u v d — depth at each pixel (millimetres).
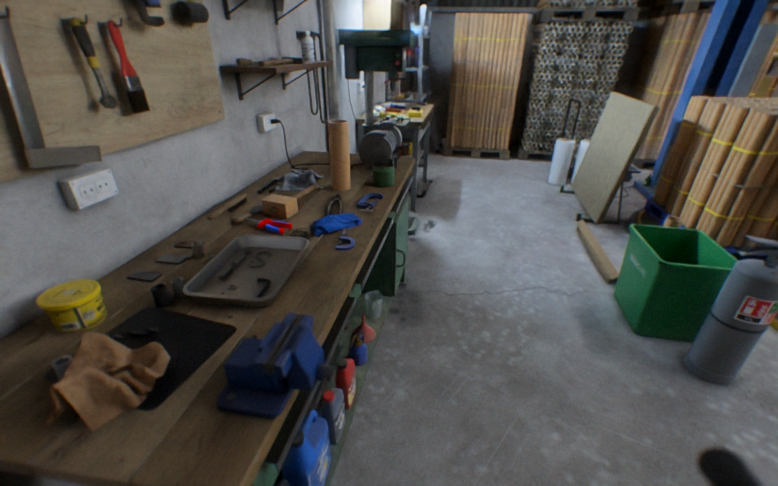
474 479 1465
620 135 3452
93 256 1069
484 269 2829
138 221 1206
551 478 1475
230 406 703
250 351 745
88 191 999
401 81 5489
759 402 1822
